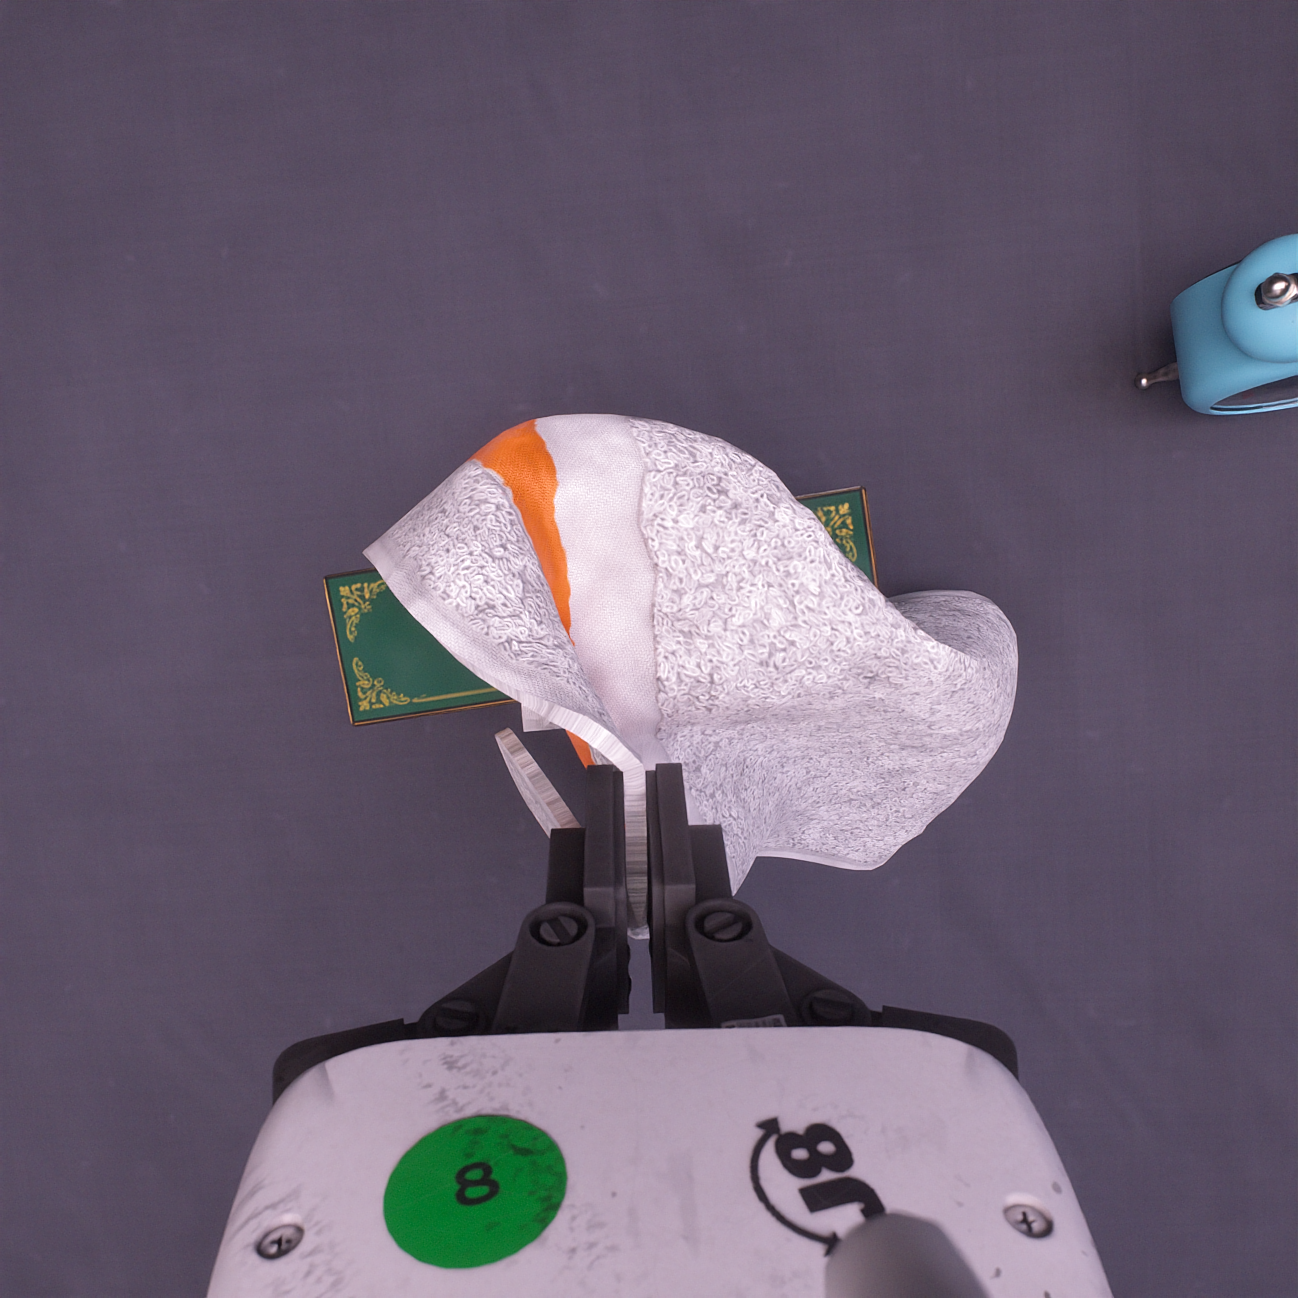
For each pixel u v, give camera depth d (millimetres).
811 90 363
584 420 256
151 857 423
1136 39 351
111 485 405
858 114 362
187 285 393
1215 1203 399
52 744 421
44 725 421
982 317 367
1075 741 382
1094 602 375
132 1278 449
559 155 374
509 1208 123
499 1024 160
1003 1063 162
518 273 380
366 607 267
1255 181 353
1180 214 357
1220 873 383
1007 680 308
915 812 353
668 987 186
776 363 376
